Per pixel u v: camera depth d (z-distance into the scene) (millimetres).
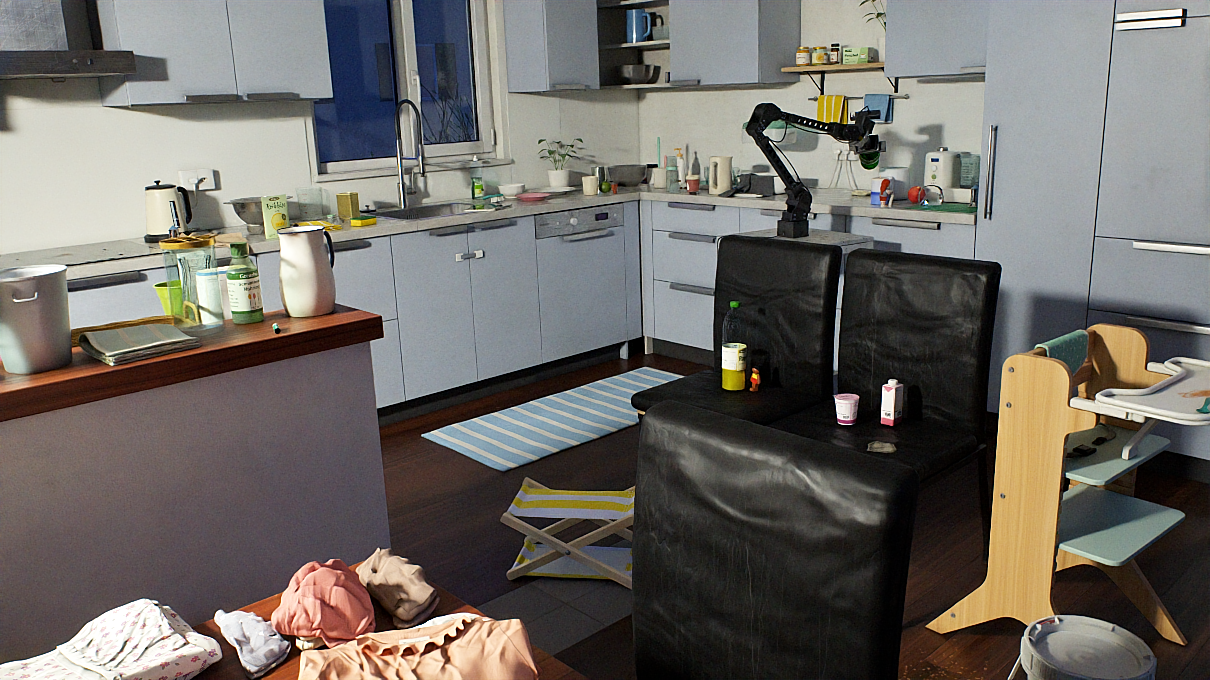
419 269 4246
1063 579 2782
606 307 5071
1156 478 3453
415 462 3874
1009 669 2367
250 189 4290
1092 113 3374
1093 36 3322
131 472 1579
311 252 1818
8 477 1455
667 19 5518
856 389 2931
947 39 3982
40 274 1581
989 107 3640
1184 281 3263
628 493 2991
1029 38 3482
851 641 1258
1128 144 3308
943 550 2983
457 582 2898
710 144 5481
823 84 4857
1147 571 2808
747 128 3775
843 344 2939
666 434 1488
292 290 1818
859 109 4735
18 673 1105
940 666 2390
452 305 4398
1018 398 2231
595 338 5053
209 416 1654
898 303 2782
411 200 4863
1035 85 3499
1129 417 2038
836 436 2654
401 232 4137
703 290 4869
